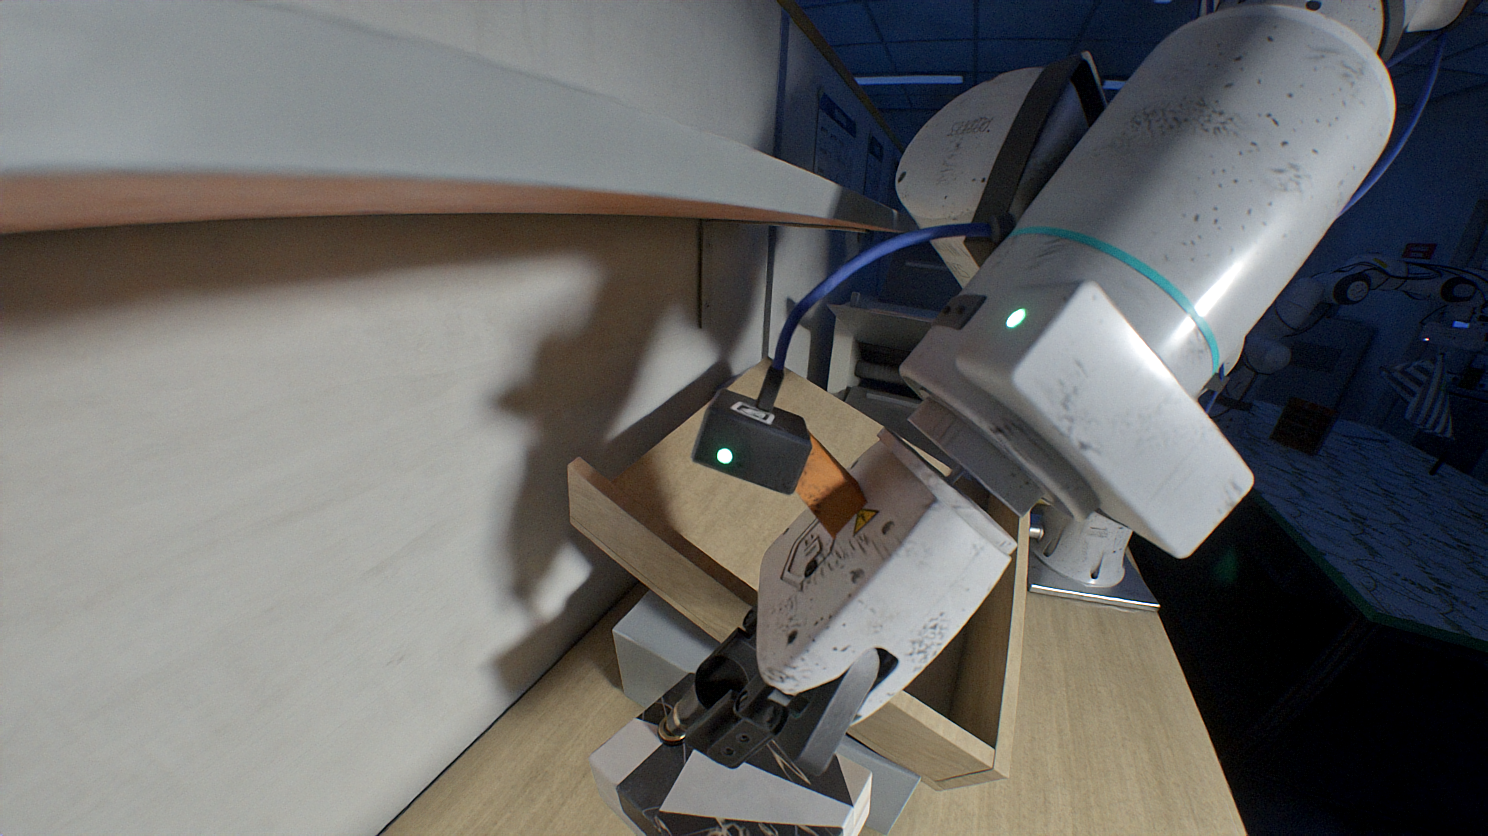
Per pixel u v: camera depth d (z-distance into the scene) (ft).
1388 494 3.432
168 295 0.497
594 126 0.245
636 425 1.678
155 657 0.533
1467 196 4.832
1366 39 0.572
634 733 0.839
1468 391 7.413
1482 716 2.778
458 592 1.085
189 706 0.577
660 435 1.845
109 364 0.452
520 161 0.210
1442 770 2.448
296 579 0.725
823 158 2.800
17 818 0.378
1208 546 5.418
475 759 1.147
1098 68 7.930
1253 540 5.292
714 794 0.706
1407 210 5.930
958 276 0.834
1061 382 0.349
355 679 0.854
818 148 2.680
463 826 0.984
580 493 1.008
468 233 0.917
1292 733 2.951
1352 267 3.705
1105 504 0.450
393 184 0.185
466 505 1.067
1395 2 0.533
